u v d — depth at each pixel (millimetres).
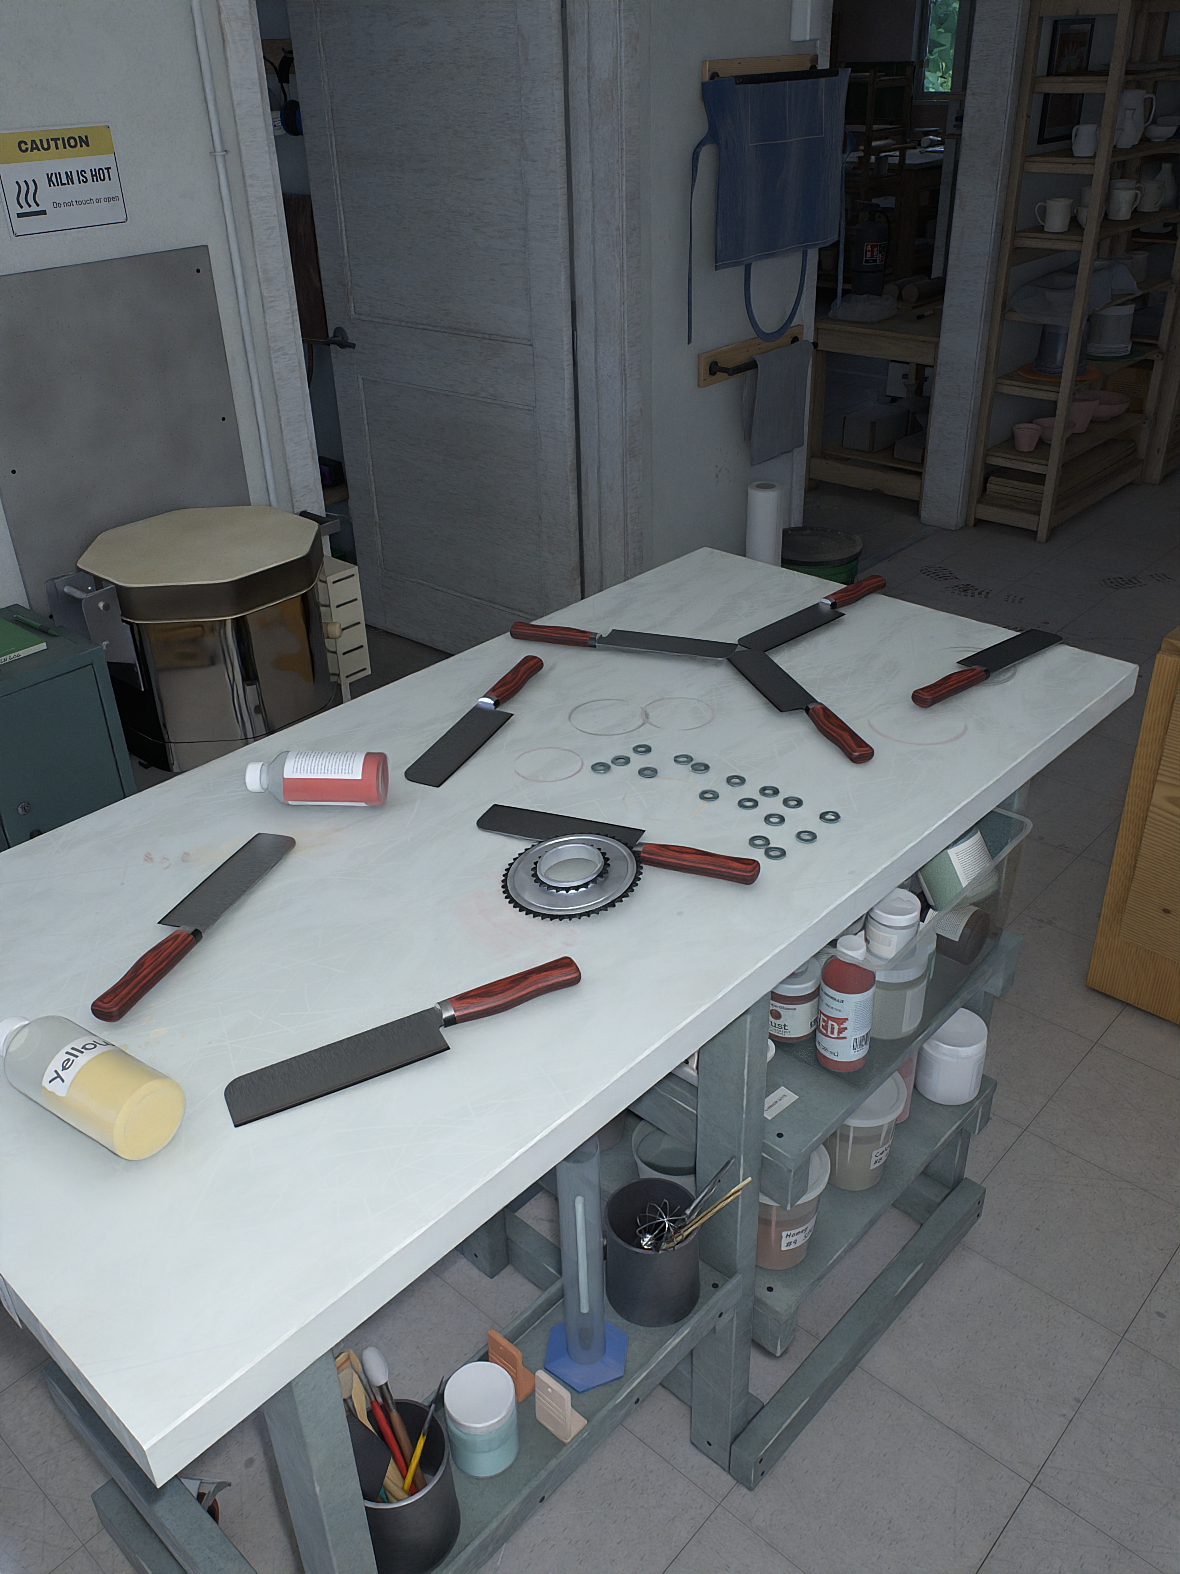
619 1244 1377
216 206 2360
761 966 1065
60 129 2115
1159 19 4787
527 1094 939
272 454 2622
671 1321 1421
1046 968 2718
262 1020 1020
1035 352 5085
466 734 1412
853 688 1494
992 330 4713
